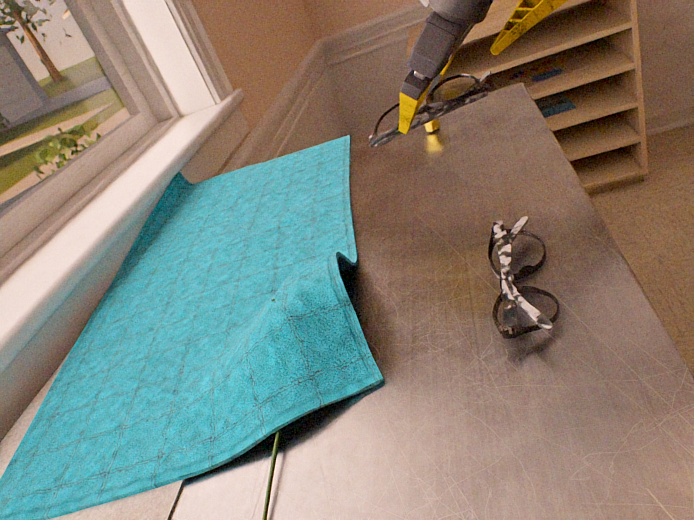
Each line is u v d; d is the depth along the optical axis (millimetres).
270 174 819
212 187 871
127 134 1043
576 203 465
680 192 1796
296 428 365
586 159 2047
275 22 1675
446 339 384
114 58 1060
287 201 702
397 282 465
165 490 358
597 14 1778
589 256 401
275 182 780
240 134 1190
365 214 597
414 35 1887
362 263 512
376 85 2202
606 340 331
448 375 355
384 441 329
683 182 1835
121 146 1016
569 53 1943
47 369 573
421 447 316
